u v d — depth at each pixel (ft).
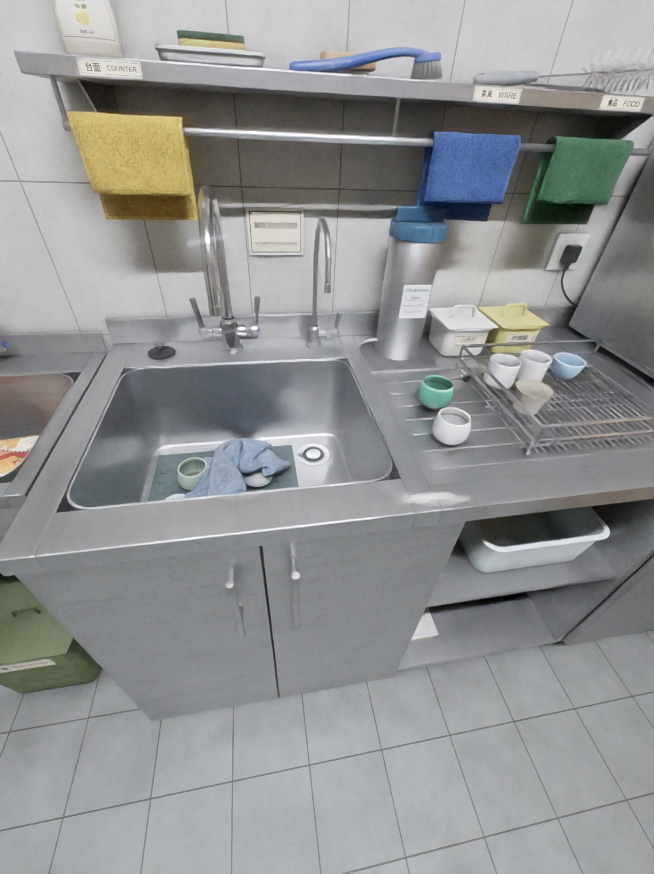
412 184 2.605
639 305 2.800
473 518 1.876
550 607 3.787
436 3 2.064
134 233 2.519
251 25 2.002
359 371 2.759
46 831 2.895
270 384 2.933
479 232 2.889
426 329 3.310
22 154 2.177
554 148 2.219
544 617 3.885
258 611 2.195
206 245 1.832
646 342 2.770
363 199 2.615
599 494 1.928
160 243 2.581
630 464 2.119
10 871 2.737
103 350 2.953
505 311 3.093
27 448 2.576
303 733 3.423
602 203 2.457
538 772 3.279
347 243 2.782
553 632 3.773
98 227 2.464
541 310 3.380
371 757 3.312
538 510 1.929
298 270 2.847
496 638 3.753
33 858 2.789
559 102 2.015
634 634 4.226
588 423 1.966
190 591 1.935
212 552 1.750
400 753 3.341
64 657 3.162
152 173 1.980
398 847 2.905
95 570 1.691
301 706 3.580
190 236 2.584
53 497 1.751
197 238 2.599
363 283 2.993
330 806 3.064
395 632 2.753
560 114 2.487
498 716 3.582
